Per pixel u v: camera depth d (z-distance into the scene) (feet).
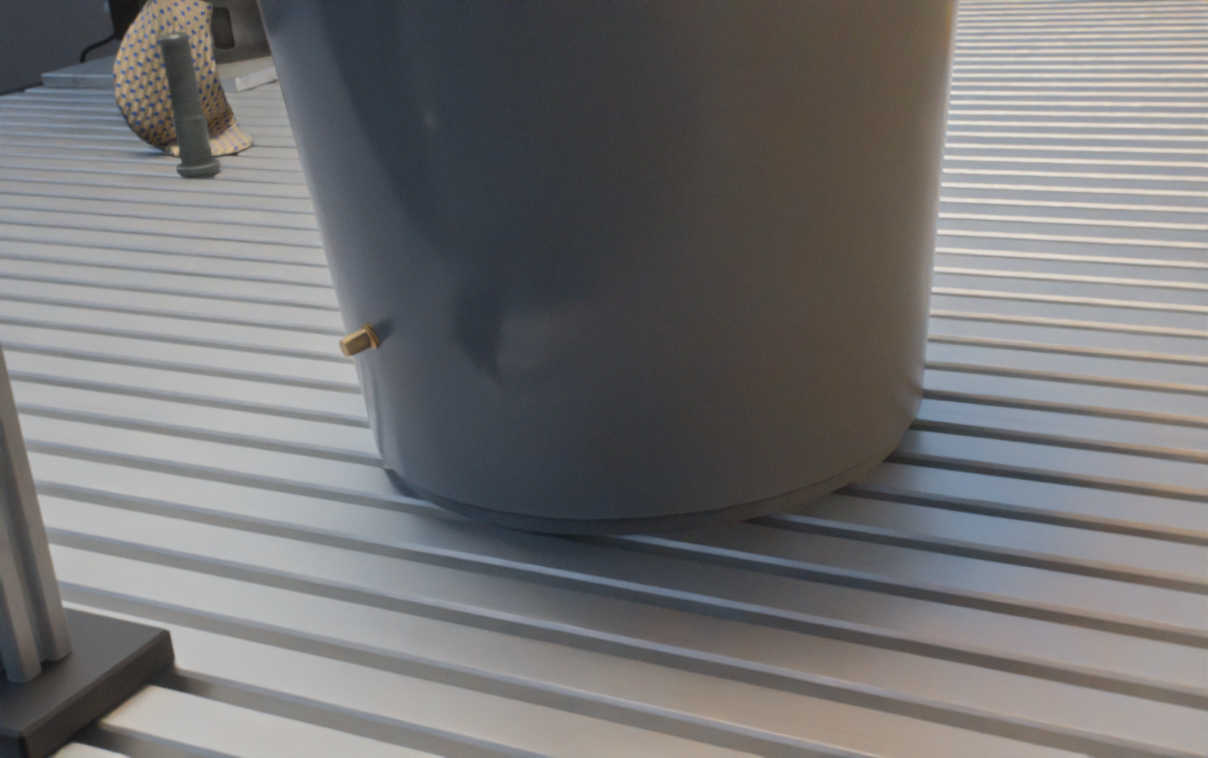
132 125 3.837
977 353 2.213
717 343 1.676
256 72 4.705
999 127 3.431
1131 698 1.413
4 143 4.239
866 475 1.879
